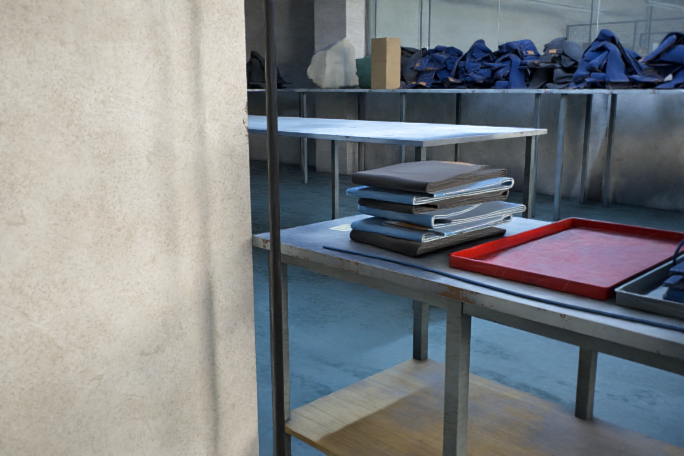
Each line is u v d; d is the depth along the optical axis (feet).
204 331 6.026
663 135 20.725
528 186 13.731
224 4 5.676
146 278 5.543
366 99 29.289
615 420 7.904
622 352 3.967
